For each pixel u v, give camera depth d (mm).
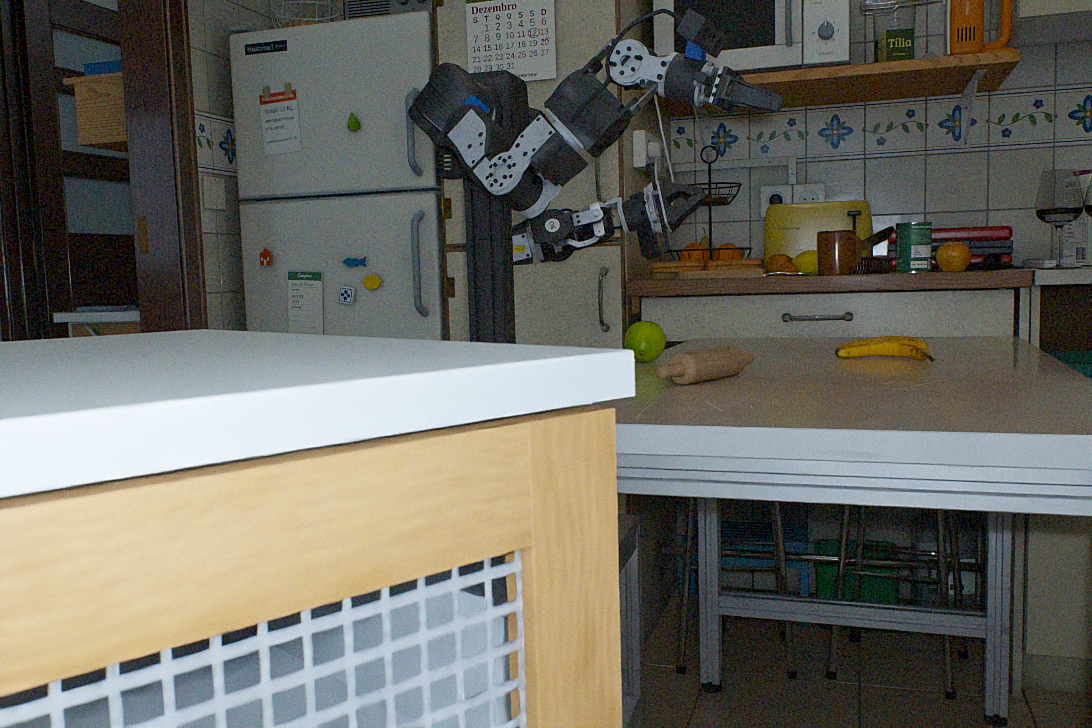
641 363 1594
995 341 1810
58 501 287
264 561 332
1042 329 2513
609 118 1252
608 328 2237
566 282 2260
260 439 324
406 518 371
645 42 2427
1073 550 2008
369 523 360
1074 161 2461
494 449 399
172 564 311
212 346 559
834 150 2633
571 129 1271
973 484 886
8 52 3520
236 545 325
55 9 3680
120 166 3991
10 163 3544
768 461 936
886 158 2595
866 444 895
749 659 2332
